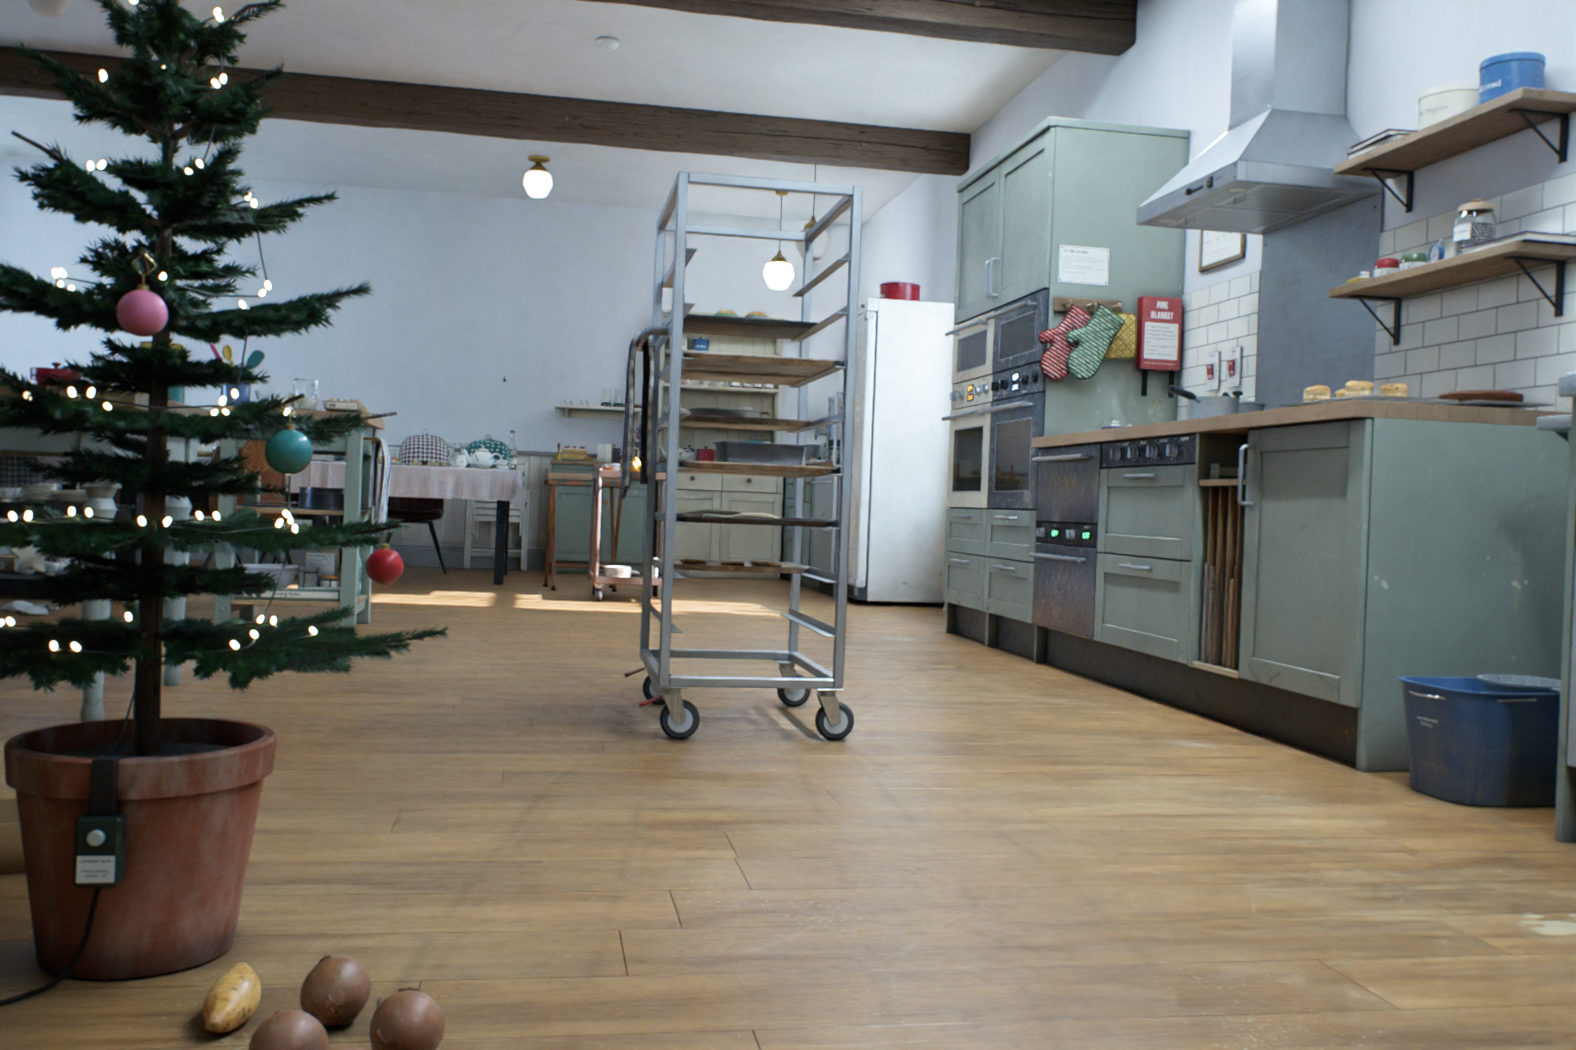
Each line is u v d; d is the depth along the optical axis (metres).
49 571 6.673
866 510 8.104
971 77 7.228
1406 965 1.809
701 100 7.829
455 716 3.524
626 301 10.768
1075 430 5.367
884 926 1.890
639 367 10.791
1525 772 2.880
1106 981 1.701
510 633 5.689
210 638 1.657
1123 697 4.407
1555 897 2.177
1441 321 3.857
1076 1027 1.544
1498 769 2.867
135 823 1.550
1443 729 2.908
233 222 1.690
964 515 6.139
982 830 2.484
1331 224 4.421
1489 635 3.292
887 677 4.692
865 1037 1.491
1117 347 5.350
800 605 7.932
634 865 2.155
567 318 10.687
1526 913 2.080
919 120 8.062
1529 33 3.569
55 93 7.407
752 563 3.828
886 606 8.121
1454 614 3.274
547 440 10.669
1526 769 2.879
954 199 8.582
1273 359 4.742
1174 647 4.147
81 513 6.419
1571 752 2.552
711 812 2.545
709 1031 1.492
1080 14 5.942
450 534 10.500
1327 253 4.438
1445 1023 1.601
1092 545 4.797
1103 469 4.719
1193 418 4.268
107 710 3.411
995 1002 1.613
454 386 10.538
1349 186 4.143
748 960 1.728
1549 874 2.323
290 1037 1.282
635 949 1.753
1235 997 1.661
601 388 10.739
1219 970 1.759
